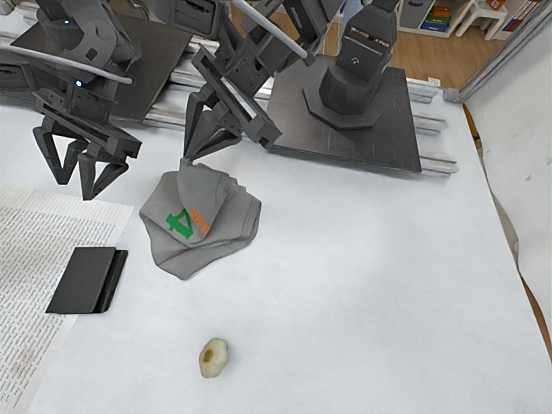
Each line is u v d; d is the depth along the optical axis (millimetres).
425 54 2425
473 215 503
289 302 389
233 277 399
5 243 391
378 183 518
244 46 197
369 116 536
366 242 451
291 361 351
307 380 342
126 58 301
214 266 404
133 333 349
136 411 311
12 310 350
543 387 369
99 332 346
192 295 380
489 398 356
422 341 381
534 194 464
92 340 341
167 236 405
